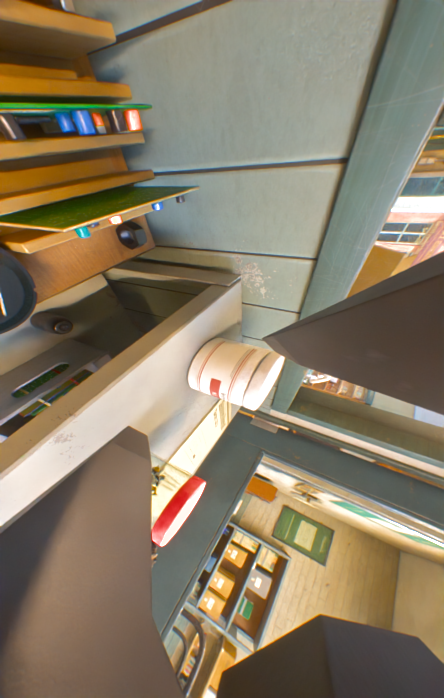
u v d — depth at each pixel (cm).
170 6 15.6
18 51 14.2
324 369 6.7
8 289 16.1
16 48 13.8
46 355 39.1
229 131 19.7
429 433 55.2
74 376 38.6
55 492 5.1
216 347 27.4
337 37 13.9
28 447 14.6
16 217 15.5
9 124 11.3
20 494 15.1
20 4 11.1
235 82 17.2
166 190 19.0
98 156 20.3
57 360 37.9
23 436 15.2
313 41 14.3
